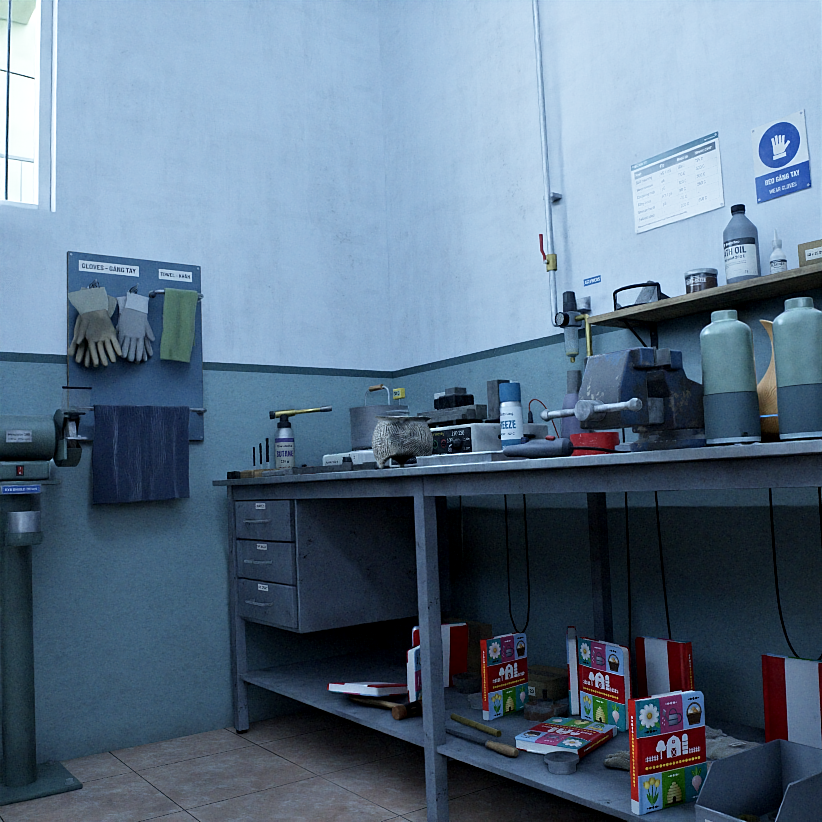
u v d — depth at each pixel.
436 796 2.001
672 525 2.394
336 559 2.668
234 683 2.901
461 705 2.376
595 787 1.695
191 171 3.069
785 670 1.848
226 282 3.112
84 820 2.136
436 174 3.291
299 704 3.132
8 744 2.371
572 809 2.096
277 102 3.304
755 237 2.102
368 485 2.253
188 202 3.052
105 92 2.905
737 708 2.216
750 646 2.190
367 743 2.720
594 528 2.417
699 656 2.314
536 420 2.837
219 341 3.076
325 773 2.446
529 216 2.875
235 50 3.216
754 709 2.176
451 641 2.553
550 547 2.776
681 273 2.380
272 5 3.329
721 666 2.258
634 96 2.518
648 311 2.278
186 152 3.064
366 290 3.472
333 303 3.374
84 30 2.879
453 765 2.471
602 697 2.117
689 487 1.453
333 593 2.651
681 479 1.466
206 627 2.952
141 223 2.943
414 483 2.083
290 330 3.251
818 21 2.054
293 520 2.609
